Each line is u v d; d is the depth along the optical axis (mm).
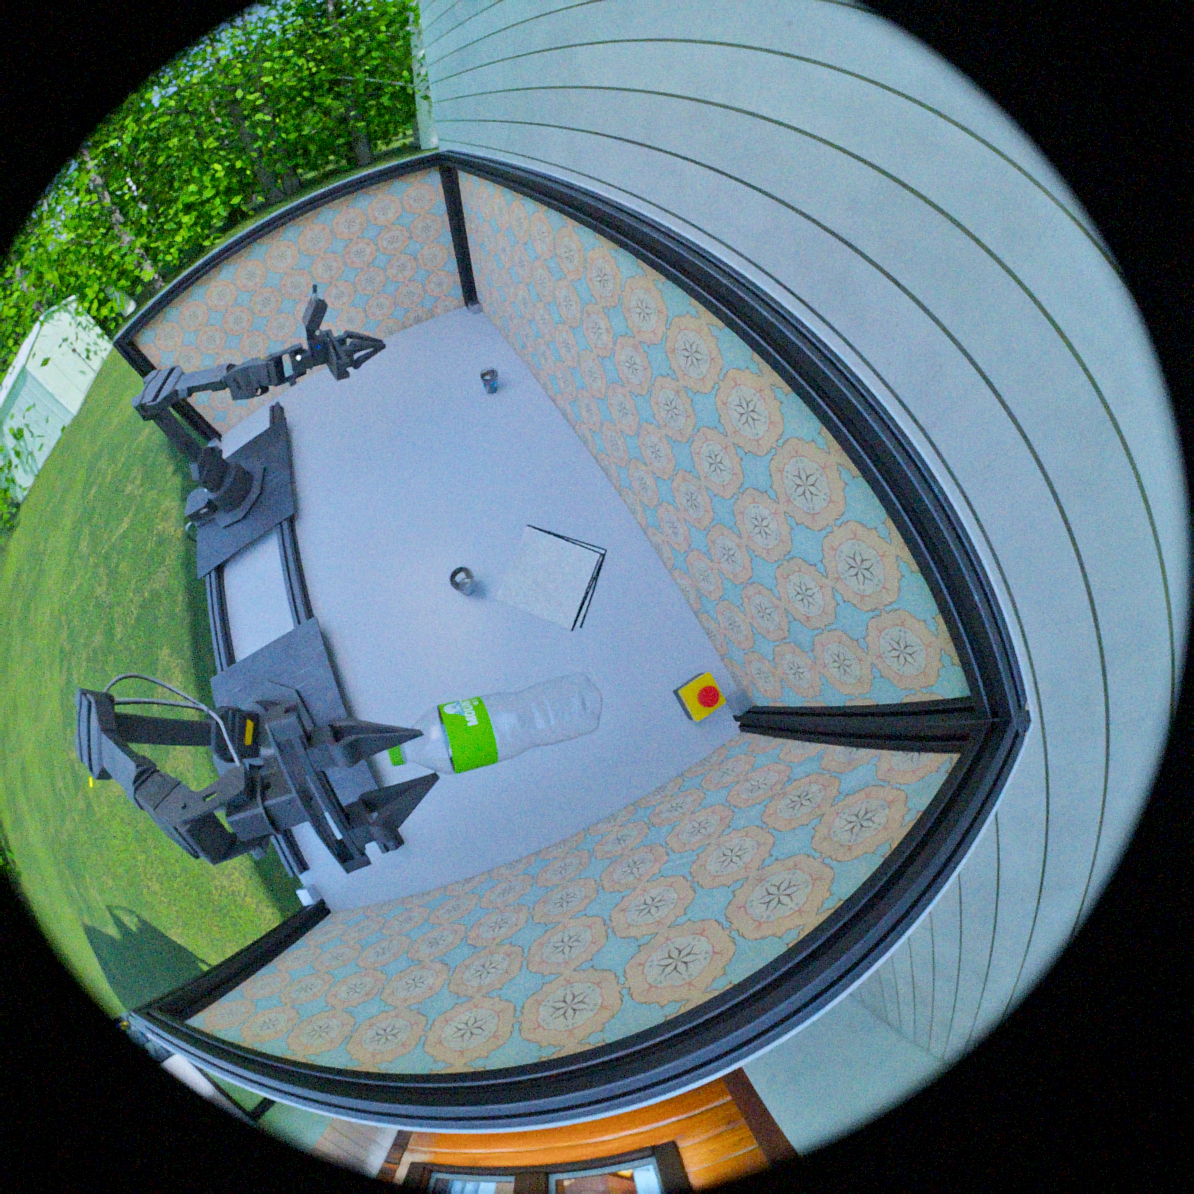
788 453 327
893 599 262
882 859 152
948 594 174
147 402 353
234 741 440
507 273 715
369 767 570
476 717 286
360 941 344
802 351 216
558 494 803
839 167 167
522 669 681
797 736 445
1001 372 150
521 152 630
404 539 767
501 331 981
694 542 598
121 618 1414
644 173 415
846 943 89
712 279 251
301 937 355
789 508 361
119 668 1294
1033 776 152
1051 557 148
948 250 130
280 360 447
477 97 546
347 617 708
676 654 690
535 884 433
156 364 536
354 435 868
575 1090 57
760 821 324
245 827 162
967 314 155
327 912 467
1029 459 153
